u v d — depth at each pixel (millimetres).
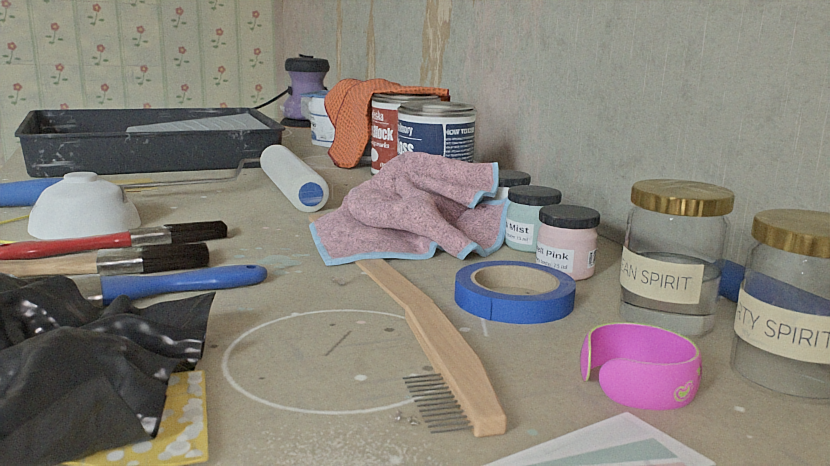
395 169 847
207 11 2635
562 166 989
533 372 491
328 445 399
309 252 732
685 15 751
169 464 366
